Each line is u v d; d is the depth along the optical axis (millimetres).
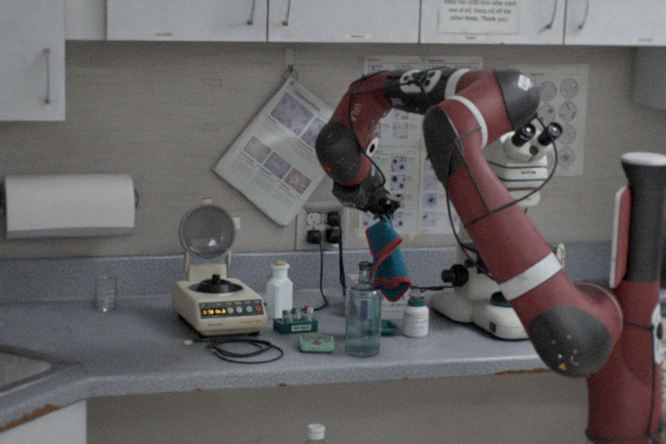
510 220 2511
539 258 2511
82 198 3360
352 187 2979
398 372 3117
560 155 3816
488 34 3359
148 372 2989
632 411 2680
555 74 3771
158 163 3545
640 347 2676
